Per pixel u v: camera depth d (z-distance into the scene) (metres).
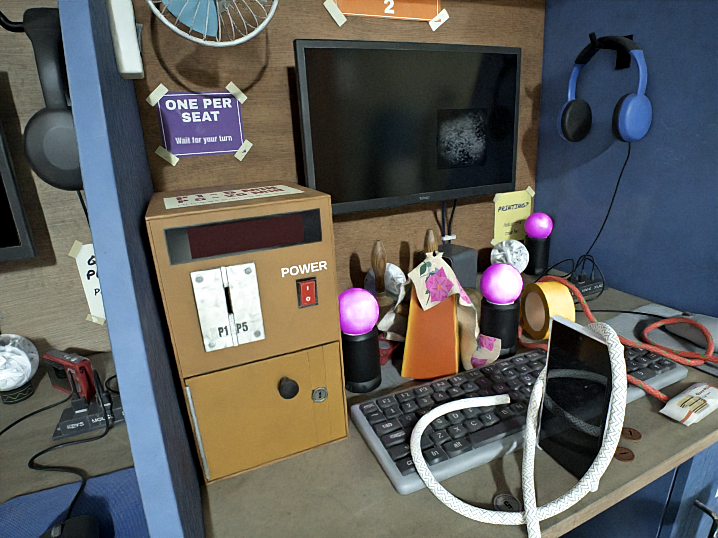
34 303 0.650
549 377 0.419
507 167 0.846
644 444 0.442
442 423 0.466
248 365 0.406
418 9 0.771
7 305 0.635
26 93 0.575
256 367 0.411
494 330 0.612
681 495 0.542
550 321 0.405
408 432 0.455
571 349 0.386
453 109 0.761
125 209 0.274
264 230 0.377
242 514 0.390
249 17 0.665
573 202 0.914
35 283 0.643
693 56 0.647
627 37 0.734
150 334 0.283
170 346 0.430
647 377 0.530
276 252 0.389
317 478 0.428
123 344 0.241
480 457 0.427
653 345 0.618
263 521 0.381
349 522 0.376
